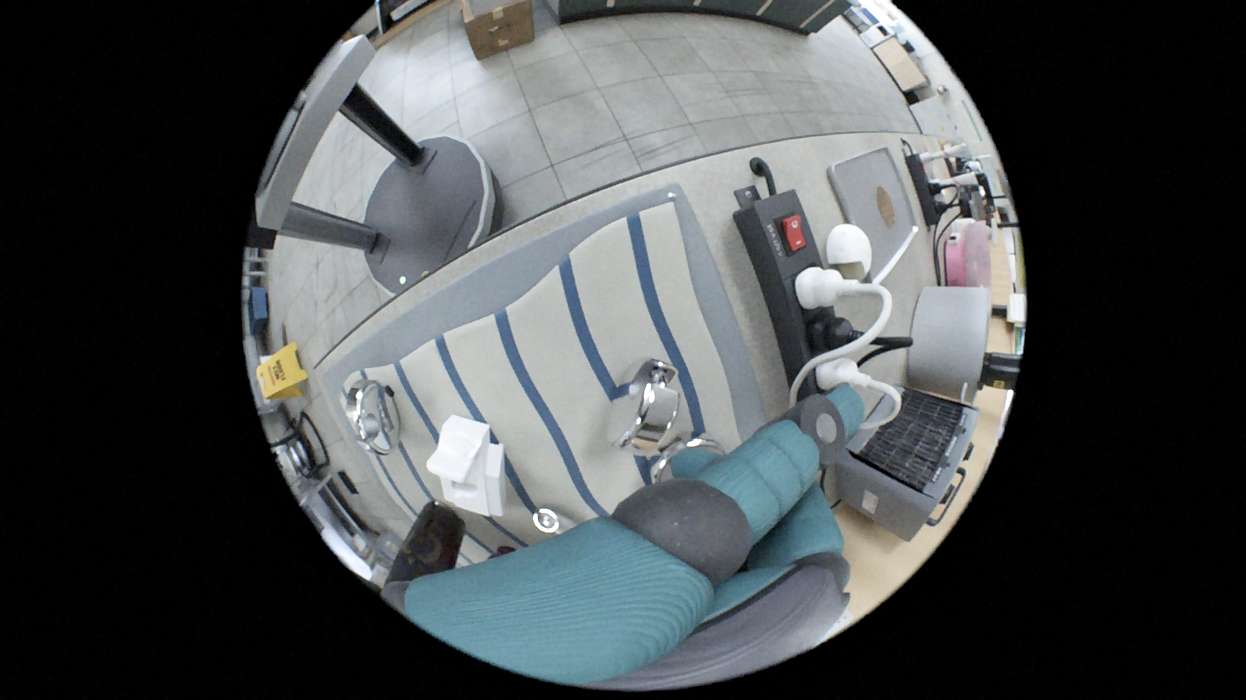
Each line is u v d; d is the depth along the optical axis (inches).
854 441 11.12
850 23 67.91
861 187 11.33
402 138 22.85
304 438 26.64
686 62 45.78
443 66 35.89
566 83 41.83
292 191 4.92
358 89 9.56
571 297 8.65
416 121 36.28
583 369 8.80
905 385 13.34
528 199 41.94
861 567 5.87
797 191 10.48
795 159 10.47
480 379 8.20
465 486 7.48
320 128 4.89
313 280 31.59
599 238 8.73
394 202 28.66
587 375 8.83
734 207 9.91
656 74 44.75
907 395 10.77
